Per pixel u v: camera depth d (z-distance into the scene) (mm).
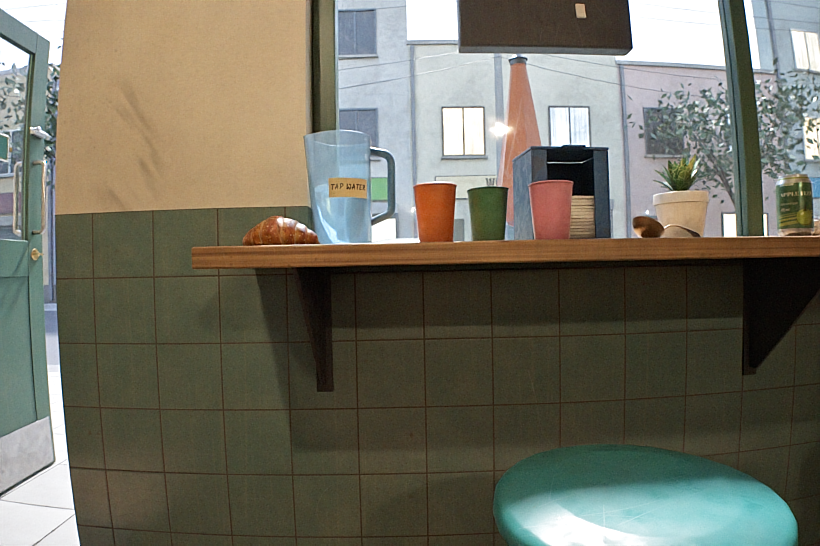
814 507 1025
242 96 1009
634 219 789
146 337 1010
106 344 1010
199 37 1007
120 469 1011
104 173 1007
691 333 1019
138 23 1006
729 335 1020
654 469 502
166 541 1013
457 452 1017
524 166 871
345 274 1013
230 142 1009
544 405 1017
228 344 1012
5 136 1699
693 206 877
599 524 400
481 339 1016
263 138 1010
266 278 1011
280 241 761
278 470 1014
